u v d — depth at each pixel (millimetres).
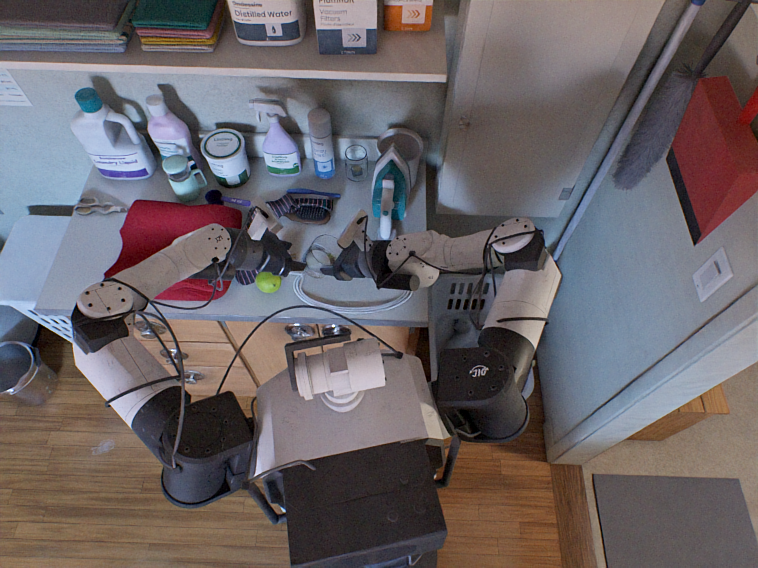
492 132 1368
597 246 1679
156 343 1626
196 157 1573
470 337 2202
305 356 674
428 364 2276
